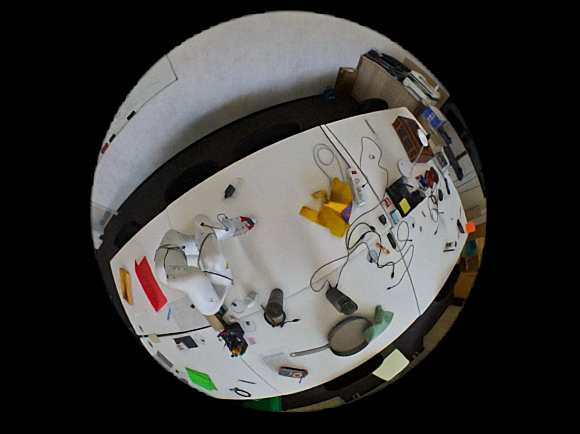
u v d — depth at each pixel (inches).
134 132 35.91
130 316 23.88
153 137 47.11
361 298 29.61
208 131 67.66
